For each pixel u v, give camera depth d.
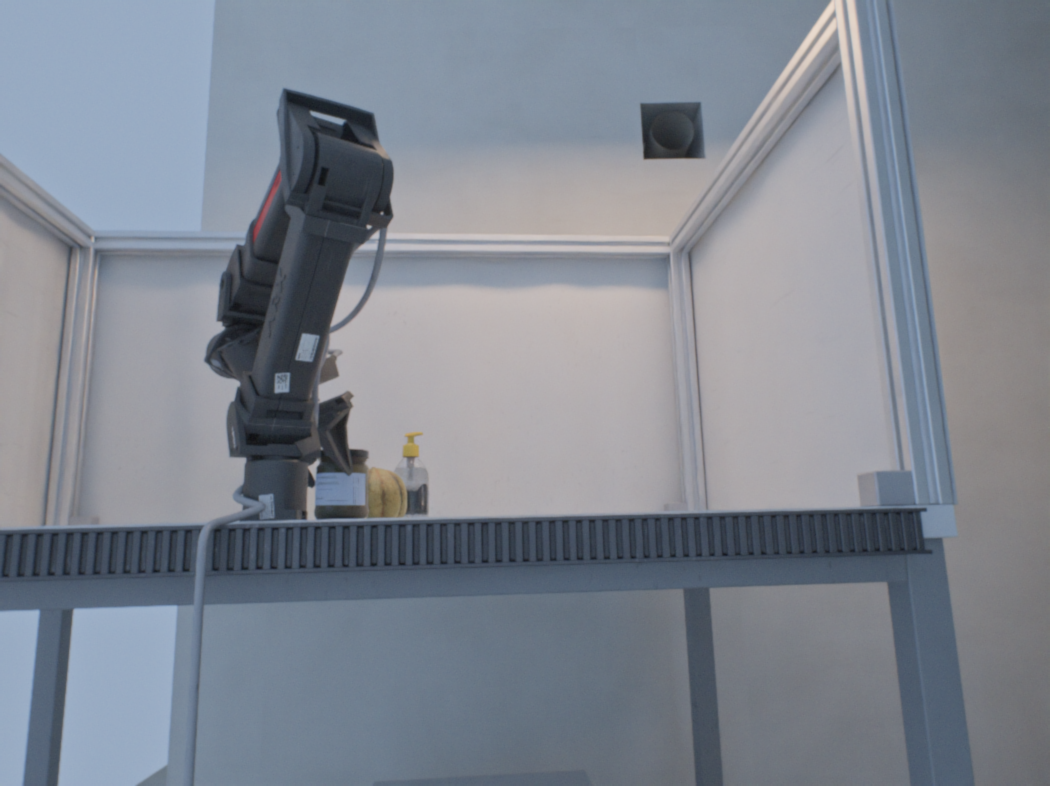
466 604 1.653
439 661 1.629
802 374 1.088
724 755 1.600
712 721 1.412
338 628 1.639
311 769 1.583
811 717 1.618
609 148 1.870
